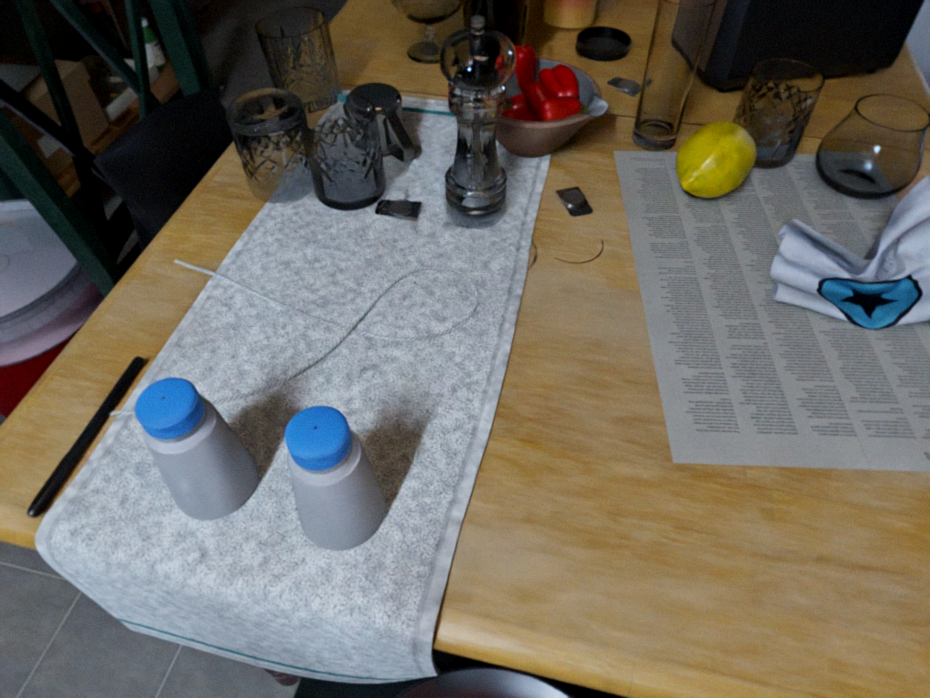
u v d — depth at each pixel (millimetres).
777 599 429
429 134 784
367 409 525
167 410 393
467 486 480
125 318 599
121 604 519
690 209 692
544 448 505
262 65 2483
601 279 626
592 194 712
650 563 445
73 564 464
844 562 445
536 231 672
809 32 795
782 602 428
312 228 673
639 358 562
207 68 2185
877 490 479
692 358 561
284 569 440
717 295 610
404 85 869
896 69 884
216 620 481
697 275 627
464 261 637
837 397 533
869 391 536
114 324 594
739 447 503
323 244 656
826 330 580
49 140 1692
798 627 417
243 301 605
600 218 685
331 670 527
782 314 593
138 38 1061
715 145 653
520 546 454
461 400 530
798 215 684
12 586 1201
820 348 567
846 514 467
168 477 428
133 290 622
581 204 693
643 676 405
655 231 670
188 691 1084
